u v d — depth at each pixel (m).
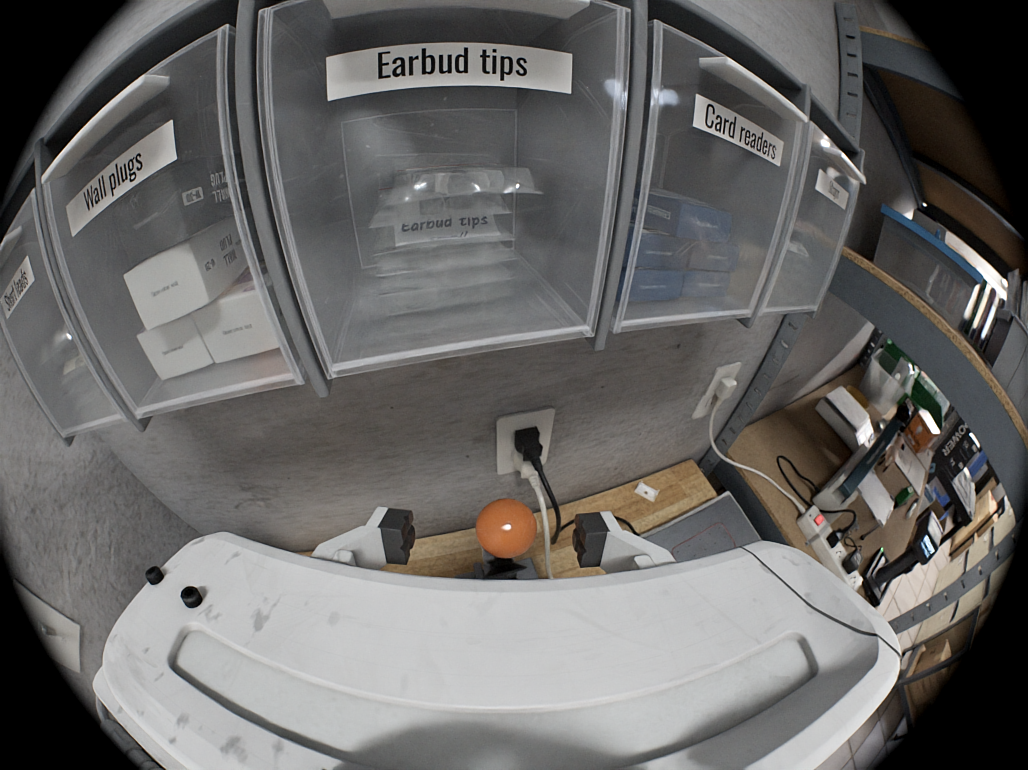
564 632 0.054
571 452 0.454
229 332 0.104
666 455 0.581
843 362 0.760
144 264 0.063
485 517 0.185
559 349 0.319
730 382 0.440
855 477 0.363
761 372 0.480
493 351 0.298
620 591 0.065
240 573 0.054
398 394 0.298
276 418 0.271
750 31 0.116
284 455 0.304
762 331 0.418
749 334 0.410
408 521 0.114
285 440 0.291
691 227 0.122
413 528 0.121
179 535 0.301
